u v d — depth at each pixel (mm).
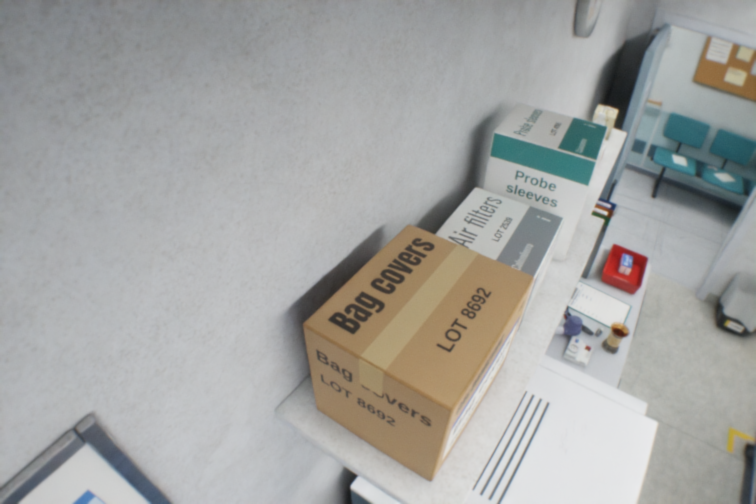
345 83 495
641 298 2191
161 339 414
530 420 1073
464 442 611
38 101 243
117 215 325
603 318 2091
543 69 1179
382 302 547
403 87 602
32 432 321
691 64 3951
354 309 539
